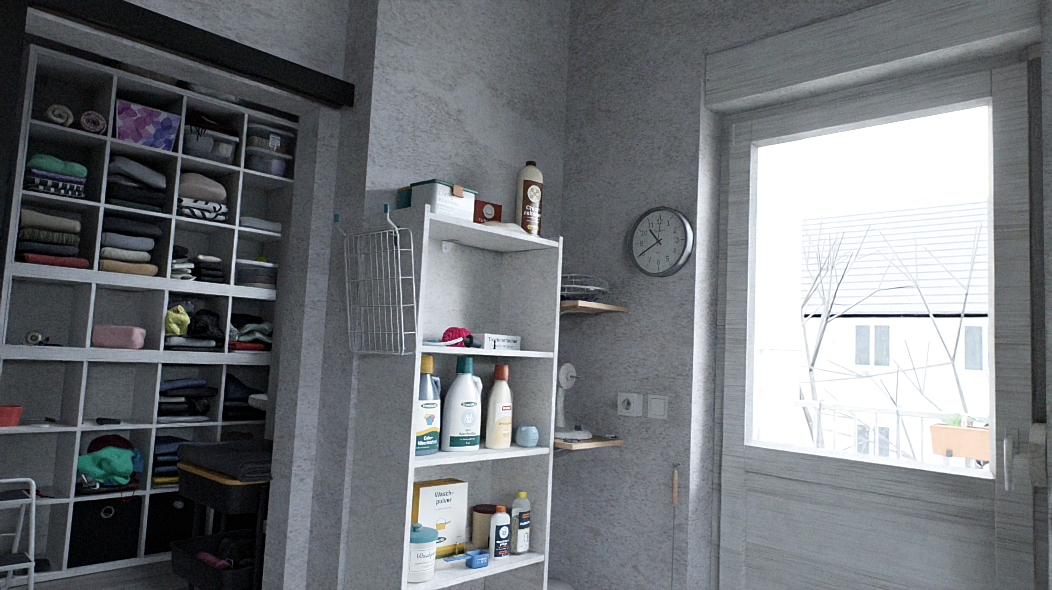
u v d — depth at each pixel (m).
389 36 2.192
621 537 2.430
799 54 2.166
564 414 2.669
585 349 2.627
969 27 1.840
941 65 1.977
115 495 3.487
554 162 2.761
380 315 2.026
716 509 2.348
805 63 2.150
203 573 2.227
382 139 2.164
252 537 2.506
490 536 2.175
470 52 2.444
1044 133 1.682
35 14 1.665
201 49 1.860
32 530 2.994
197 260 3.882
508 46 2.585
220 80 2.029
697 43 2.406
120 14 1.718
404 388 1.909
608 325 2.560
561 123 2.798
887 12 1.991
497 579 2.387
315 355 2.182
